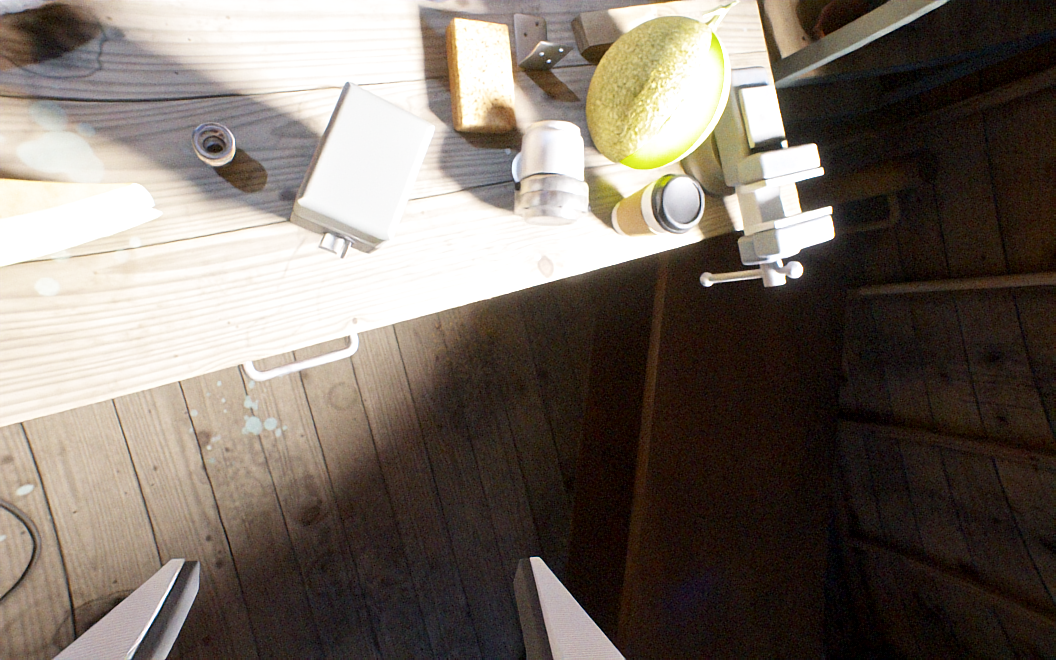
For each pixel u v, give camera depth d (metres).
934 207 1.592
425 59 0.601
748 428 1.360
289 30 0.544
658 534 1.237
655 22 0.579
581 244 0.677
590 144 0.687
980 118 1.467
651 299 1.596
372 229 0.436
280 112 0.539
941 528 1.824
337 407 1.382
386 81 0.584
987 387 1.601
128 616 0.080
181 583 0.086
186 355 0.499
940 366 1.687
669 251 1.275
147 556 1.211
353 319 0.561
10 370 0.455
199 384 1.258
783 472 1.405
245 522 1.288
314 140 0.551
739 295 1.361
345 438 1.387
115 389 0.477
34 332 0.459
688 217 0.612
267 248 0.530
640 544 1.216
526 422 1.596
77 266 0.470
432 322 1.489
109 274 0.478
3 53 0.465
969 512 1.741
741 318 1.362
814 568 1.442
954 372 1.659
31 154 0.464
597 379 1.511
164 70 0.500
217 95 0.517
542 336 1.626
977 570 1.782
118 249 0.484
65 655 0.076
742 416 1.353
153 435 1.219
